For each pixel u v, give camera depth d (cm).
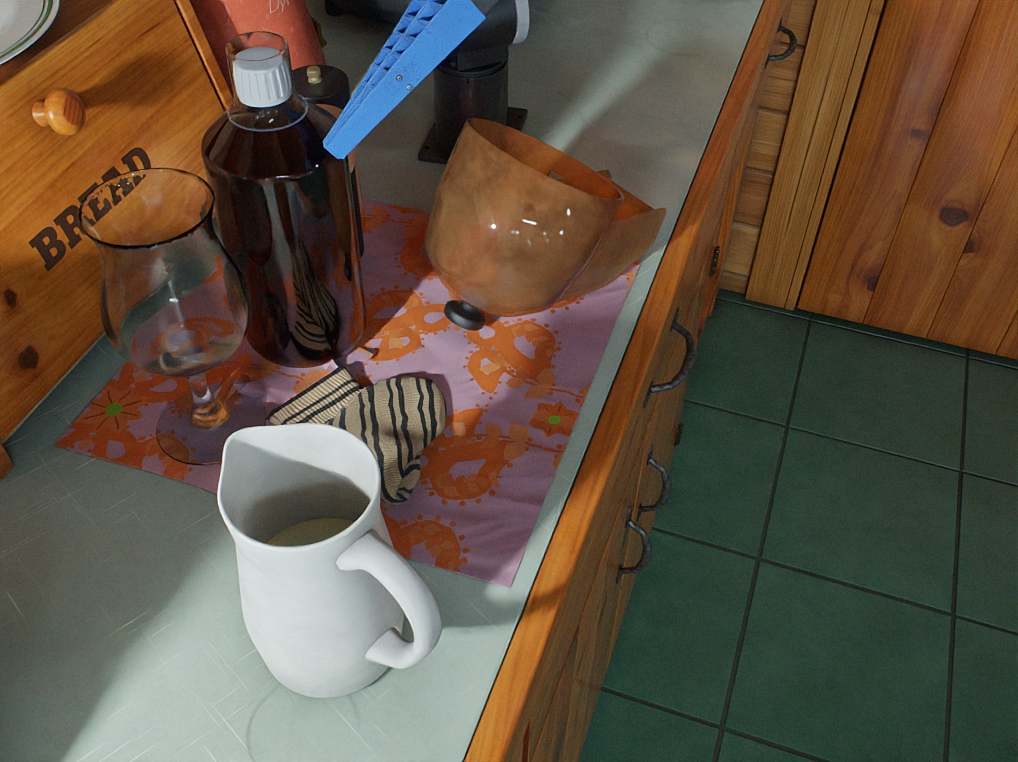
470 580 59.7
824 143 183.4
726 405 192.7
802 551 169.7
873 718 149.3
